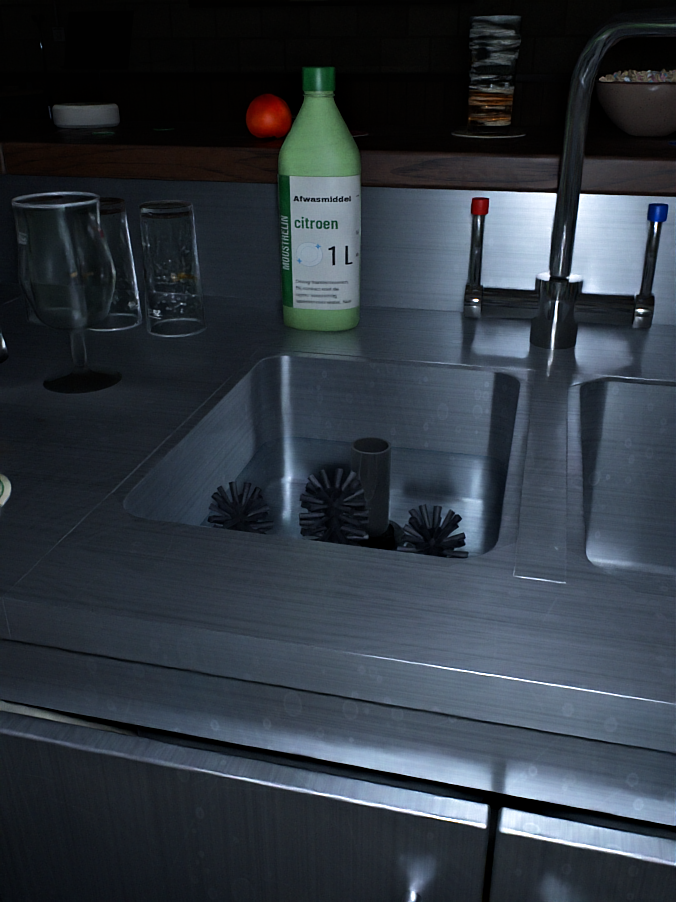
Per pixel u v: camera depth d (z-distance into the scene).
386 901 0.502
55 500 0.576
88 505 0.569
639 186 0.874
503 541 0.527
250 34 5.150
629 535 0.843
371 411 0.855
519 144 0.974
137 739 0.517
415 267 0.978
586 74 0.759
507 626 0.448
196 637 0.451
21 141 1.026
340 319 0.913
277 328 0.931
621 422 0.796
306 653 0.437
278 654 0.442
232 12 5.122
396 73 5.044
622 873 0.447
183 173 0.986
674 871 0.438
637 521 0.834
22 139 1.049
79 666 0.511
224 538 0.530
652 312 0.829
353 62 5.076
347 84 5.128
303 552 0.515
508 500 0.575
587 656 0.426
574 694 0.407
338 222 0.867
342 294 0.901
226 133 1.116
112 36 4.993
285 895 0.523
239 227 1.010
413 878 0.488
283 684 0.450
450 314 0.978
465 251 0.957
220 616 0.457
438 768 0.475
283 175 0.860
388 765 0.483
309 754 0.495
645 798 0.448
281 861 0.510
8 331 0.924
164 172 0.991
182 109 5.434
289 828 0.496
